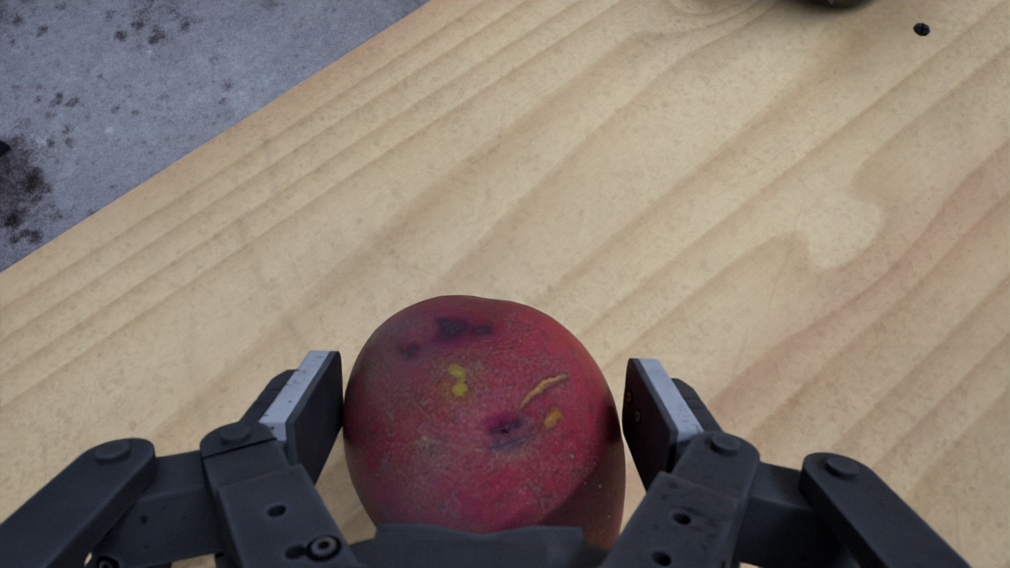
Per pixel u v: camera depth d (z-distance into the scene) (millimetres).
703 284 264
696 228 272
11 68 1339
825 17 305
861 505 94
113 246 275
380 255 271
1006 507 234
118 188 1243
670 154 284
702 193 277
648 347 256
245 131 292
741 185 278
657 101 293
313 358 141
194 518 102
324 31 1352
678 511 83
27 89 1321
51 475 245
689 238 271
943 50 298
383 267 269
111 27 1367
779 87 293
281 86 1310
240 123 294
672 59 300
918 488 237
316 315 263
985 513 234
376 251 272
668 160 283
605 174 281
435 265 269
